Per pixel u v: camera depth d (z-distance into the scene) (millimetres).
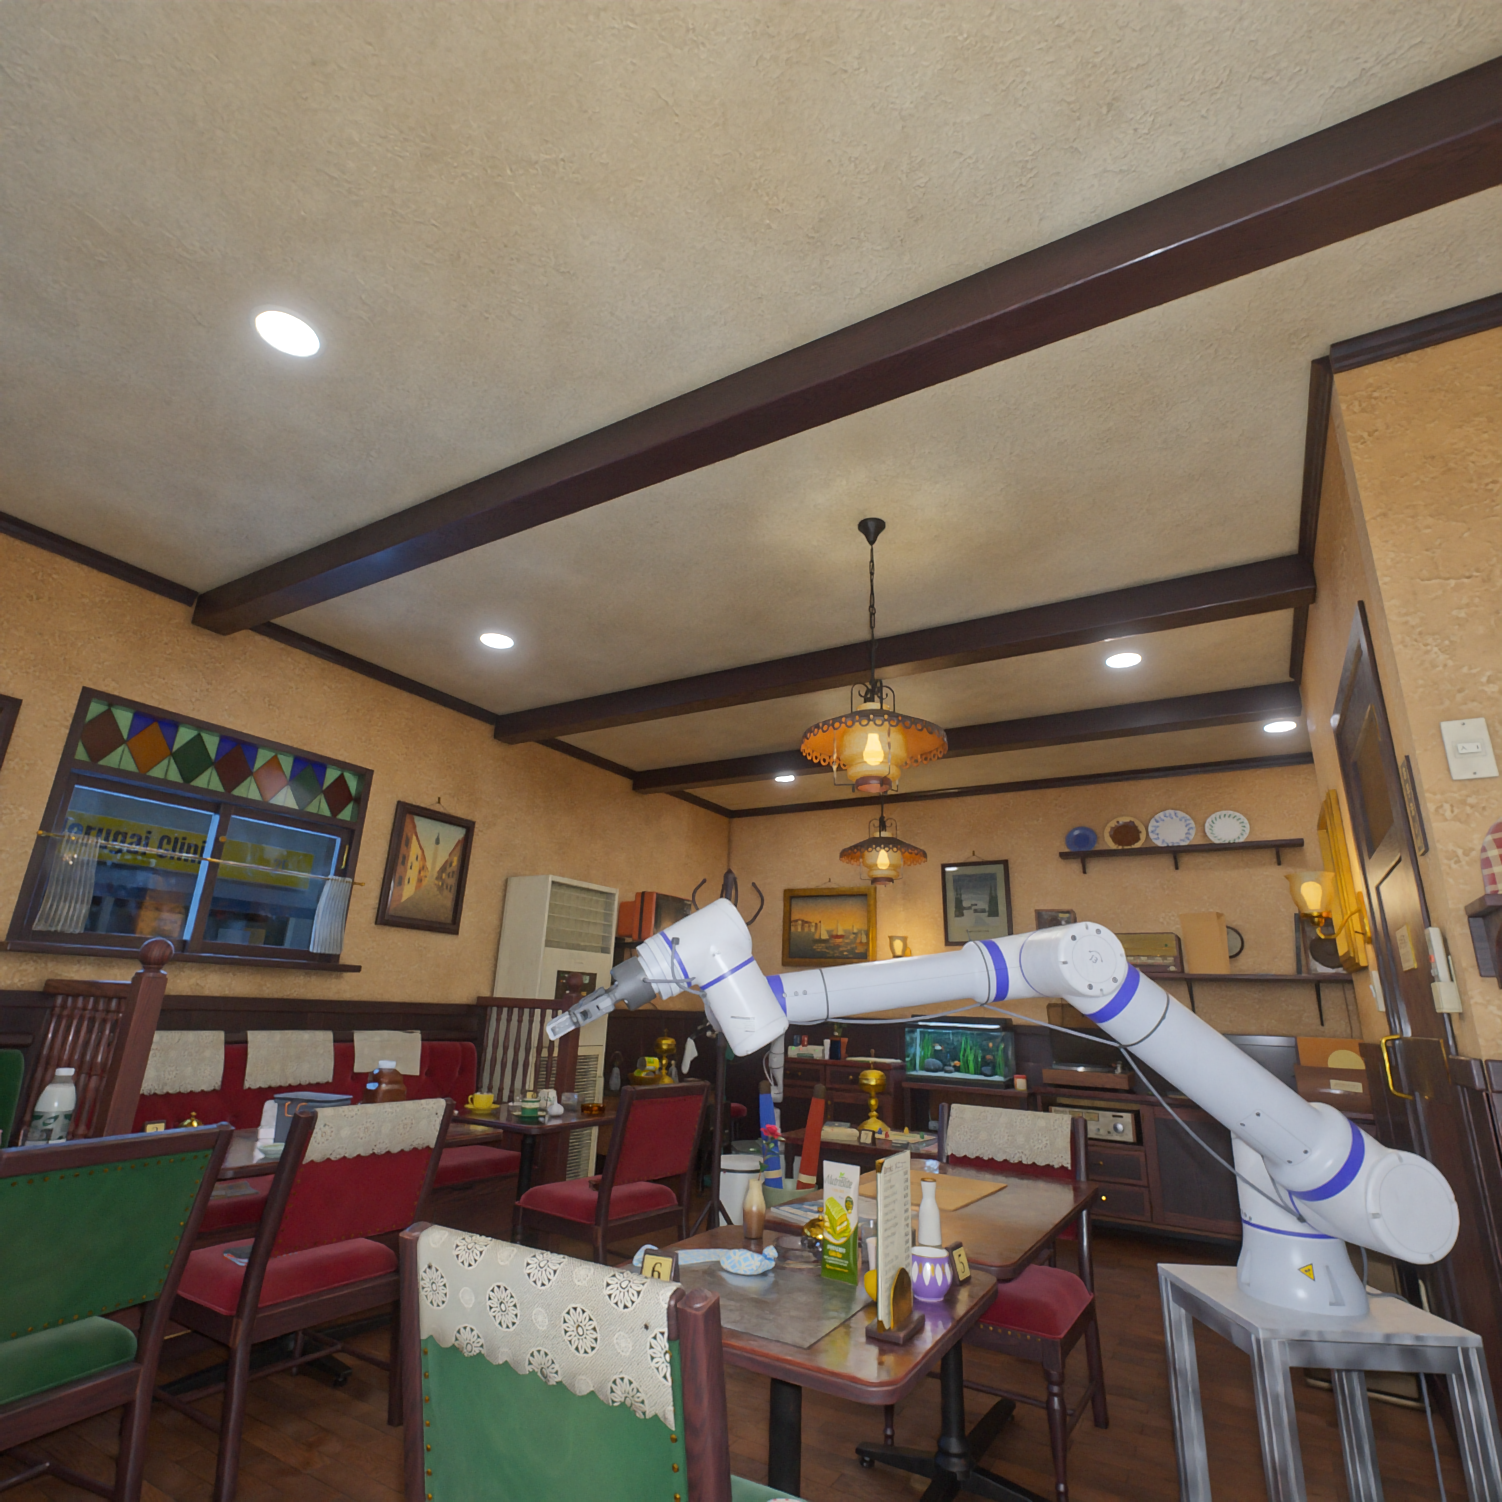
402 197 1643
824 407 1984
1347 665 2223
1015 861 5417
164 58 1414
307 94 1461
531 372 2089
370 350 2038
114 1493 1627
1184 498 2484
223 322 1971
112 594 3091
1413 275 1724
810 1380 1104
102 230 1742
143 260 1810
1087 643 3159
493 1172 3557
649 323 1924
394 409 2241
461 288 1849
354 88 1449
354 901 3777
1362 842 2489
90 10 1348
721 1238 1692
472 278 1822
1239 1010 4562
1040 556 2827
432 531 2584
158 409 2278
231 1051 3151
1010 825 5500
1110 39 1331
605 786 5397
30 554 2889
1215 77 1379
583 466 2273
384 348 2030
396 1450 2061
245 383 2167
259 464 2500
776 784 5835
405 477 2534
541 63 1398
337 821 3754
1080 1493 1994
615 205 1642
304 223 1708
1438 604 1685
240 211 1687
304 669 3708
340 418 2285
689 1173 3239
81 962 2870
